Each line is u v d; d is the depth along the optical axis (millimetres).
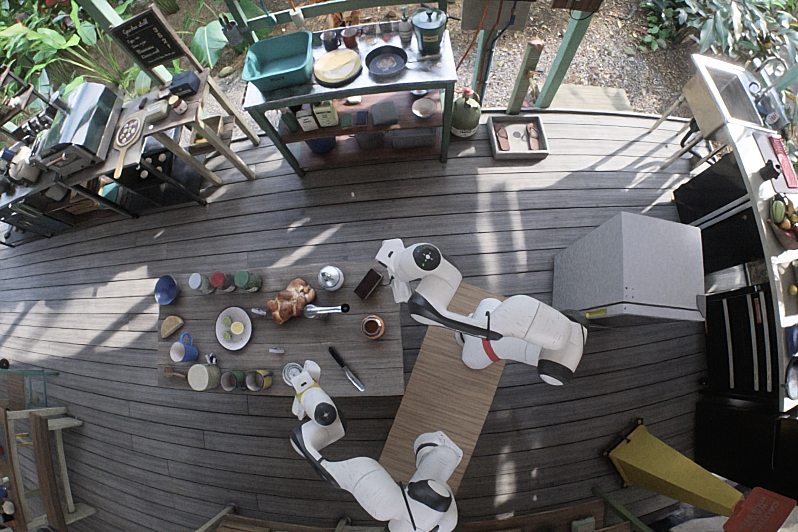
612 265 1308
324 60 1515
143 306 2216
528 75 1820
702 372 1828
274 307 1267
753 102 1372
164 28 1242
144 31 1212
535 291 2058
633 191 2162
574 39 1630
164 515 1830
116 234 2388
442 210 2217
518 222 2166
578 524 1479
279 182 2351
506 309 782
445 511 687
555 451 1822
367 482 718
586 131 2293
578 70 2644
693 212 1851
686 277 1180
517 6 1421
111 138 1652
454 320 805
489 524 1586
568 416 1866
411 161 2313
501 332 780
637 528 1169
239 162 2127
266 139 2451
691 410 1777
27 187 1556
